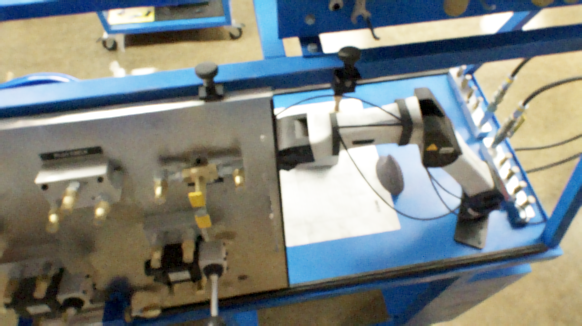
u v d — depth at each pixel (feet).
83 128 1.783
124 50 8.454
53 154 1.845
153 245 2.122
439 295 3.705
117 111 1.780
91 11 2.206
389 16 1.935
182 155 1.968
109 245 2.322
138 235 2.303
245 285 2.817
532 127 7.469
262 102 1.837
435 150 2.252
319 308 5.836
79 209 2.100
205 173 1.929
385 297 5.013
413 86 3.984
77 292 2.182
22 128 1.736
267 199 2.236
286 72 1.863
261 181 2.169
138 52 8.426
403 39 8.634
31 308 2.182
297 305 5.857
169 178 1.935
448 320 5.258
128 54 8.396
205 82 1.744
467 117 3.752
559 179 6.916
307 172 3.488
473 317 5.777
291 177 3.463
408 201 3.351
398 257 3.110
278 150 2.040
